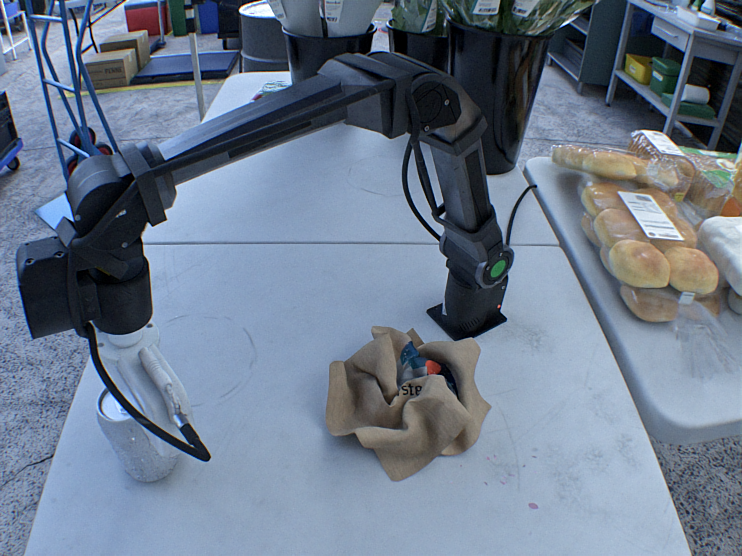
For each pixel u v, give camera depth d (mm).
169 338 718
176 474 559
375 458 593
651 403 664
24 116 3218
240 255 866
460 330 746
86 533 488
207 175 1064
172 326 736
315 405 647
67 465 549
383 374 620
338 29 1093
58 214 2235
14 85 3809
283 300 788
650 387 681
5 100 2325
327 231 926
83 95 3463
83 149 2392
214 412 629
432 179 1081
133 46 3660
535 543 514
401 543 515
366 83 406
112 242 355
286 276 830
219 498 542
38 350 1614
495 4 816
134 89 3501
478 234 610
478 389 676
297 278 827
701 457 1399
